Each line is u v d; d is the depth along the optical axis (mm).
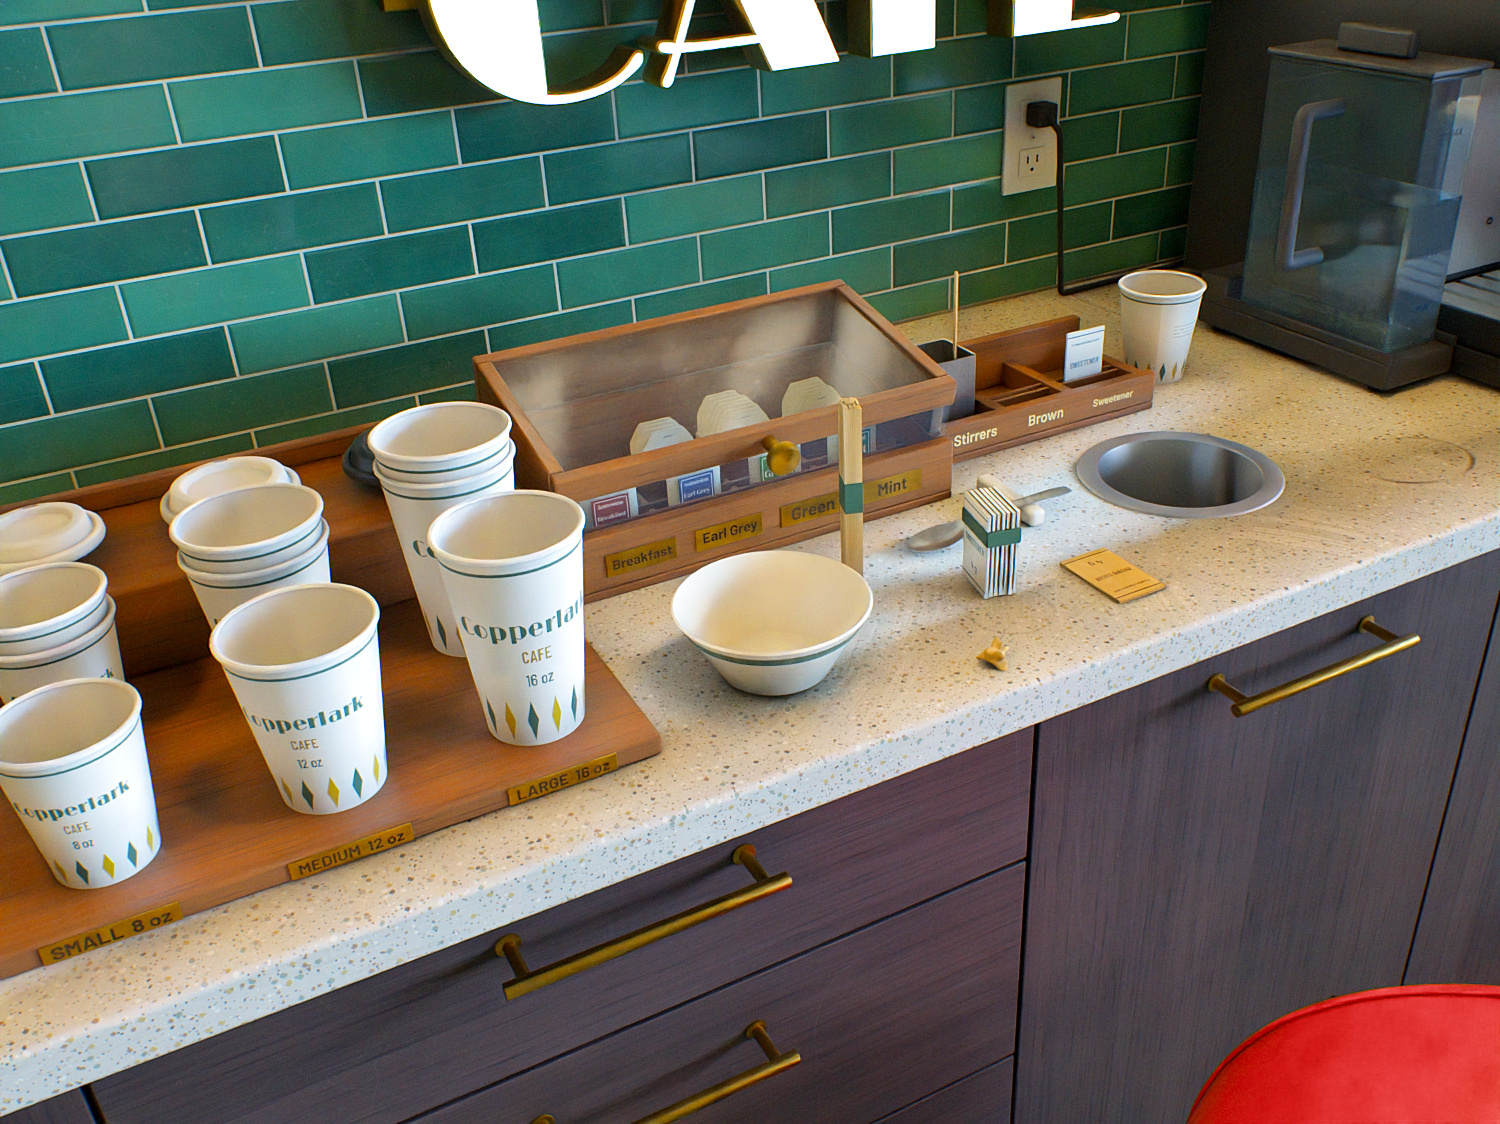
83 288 1098
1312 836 1193
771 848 886
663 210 1302
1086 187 1525
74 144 1053
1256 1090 936
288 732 730
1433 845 1303
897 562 1019
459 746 817
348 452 987
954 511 1087
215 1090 762
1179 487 1202
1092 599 958
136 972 689
